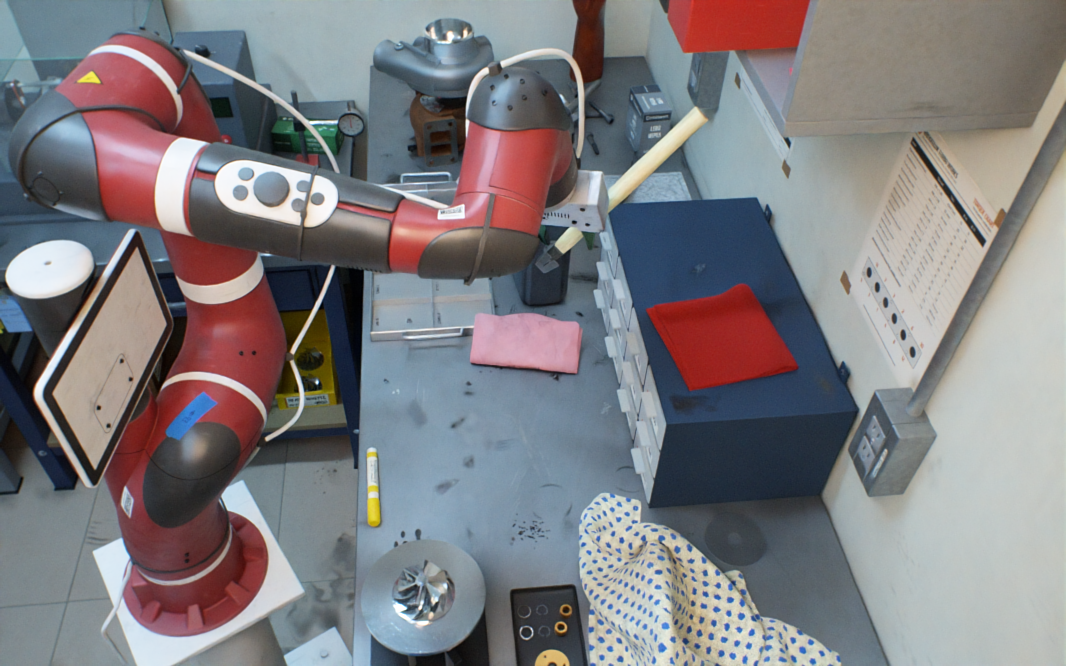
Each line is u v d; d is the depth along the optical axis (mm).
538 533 1272
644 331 1280
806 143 1323
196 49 1786
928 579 1055
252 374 1125
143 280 1037
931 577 1048
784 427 1193
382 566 1091
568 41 2217
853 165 1178
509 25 2170
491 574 1226
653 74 2202
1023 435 863
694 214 1472
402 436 1389
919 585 1077
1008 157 859
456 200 811
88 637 2093
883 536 1160
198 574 1227
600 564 1212
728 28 862
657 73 2163
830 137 1241
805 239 1348
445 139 1862
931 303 1008
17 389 2104
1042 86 789
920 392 1006
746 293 1305
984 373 919
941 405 1003
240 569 1307
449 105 1872
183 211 794
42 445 2241
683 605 1126
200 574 1229
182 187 783
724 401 1190
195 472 1047
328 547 2270
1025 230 841
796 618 1188
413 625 1038
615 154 1937
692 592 1166
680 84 1970
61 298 877
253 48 2146
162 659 1235
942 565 1022
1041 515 844
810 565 1244
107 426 971
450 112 1857
